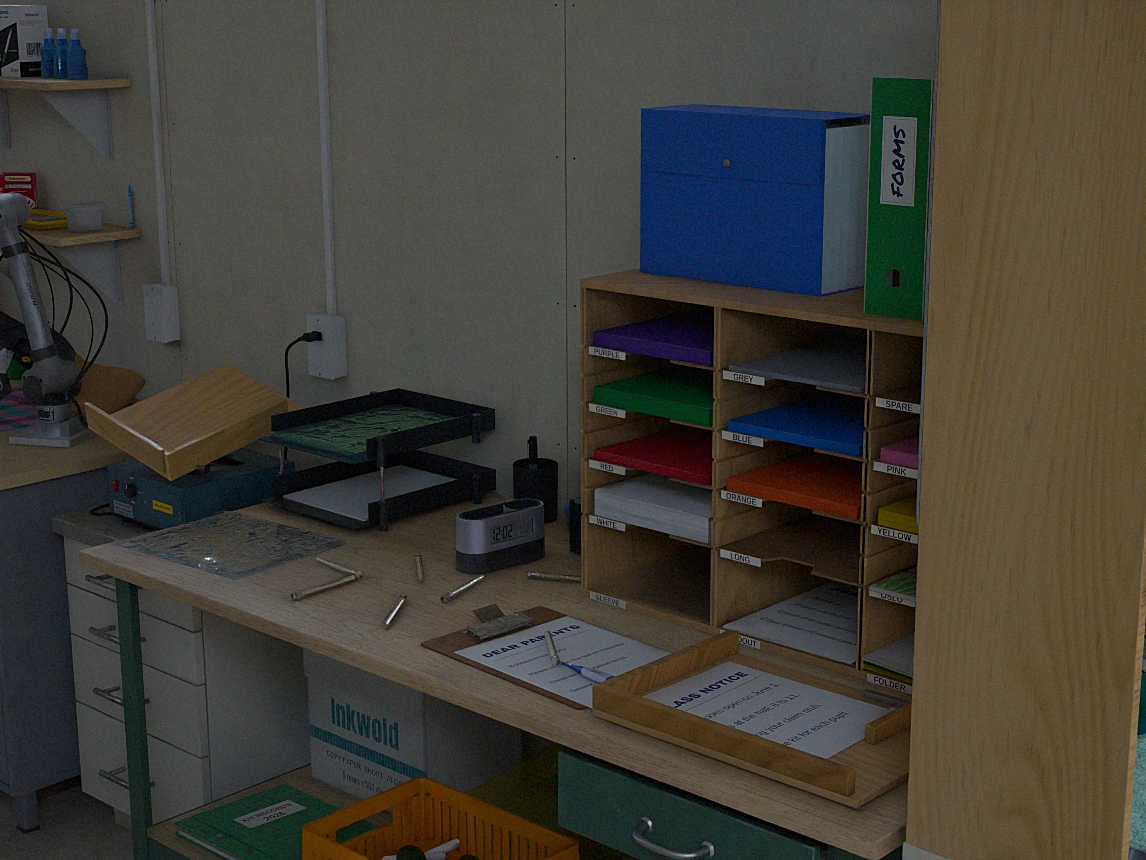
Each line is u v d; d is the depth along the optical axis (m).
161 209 3.905
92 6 3.966
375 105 3.403
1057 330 1.752
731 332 2.524
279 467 3.424
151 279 3.997
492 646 2.563
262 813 3.157
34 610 3.574
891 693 2.398
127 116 3.950
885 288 2.359
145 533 3.376
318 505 3.195
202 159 3.795
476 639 2.591
